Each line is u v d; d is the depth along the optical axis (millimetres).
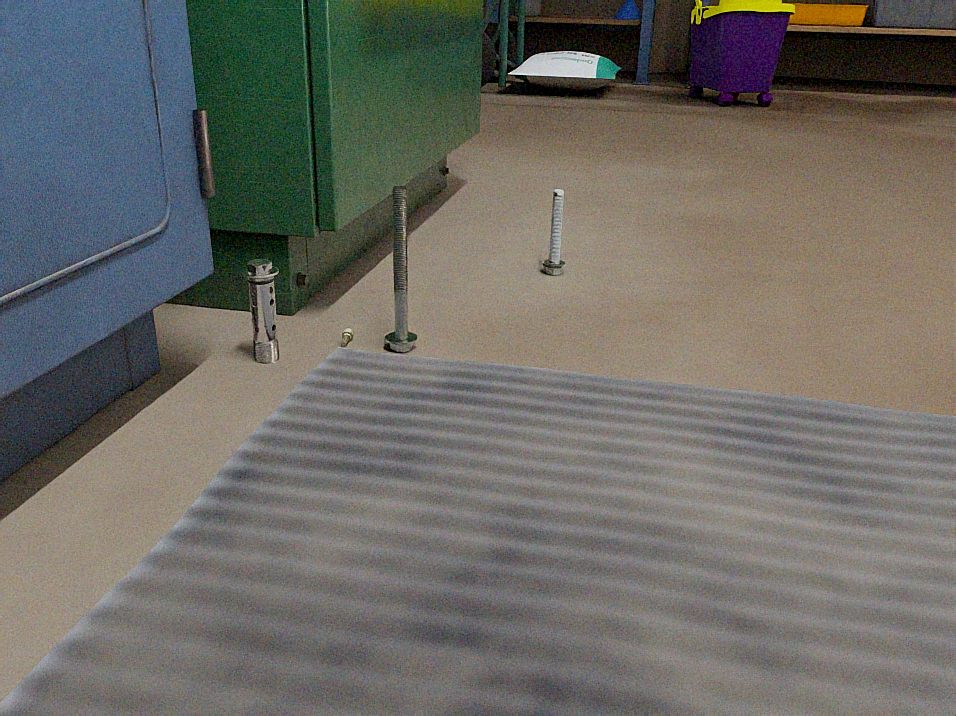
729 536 465
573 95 2625
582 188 1336
